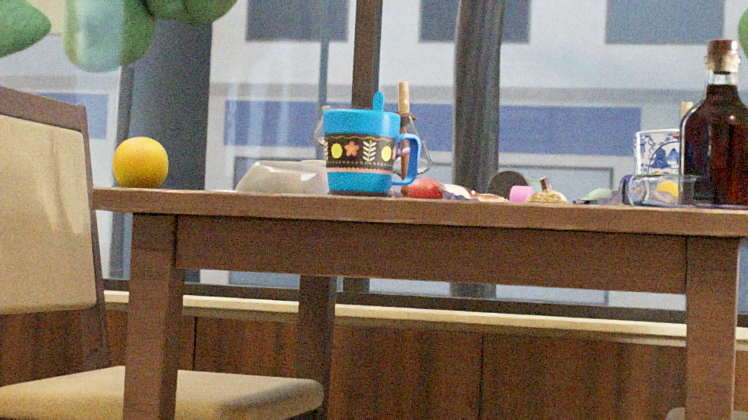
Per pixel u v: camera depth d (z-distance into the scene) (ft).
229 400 6.383
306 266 5.614
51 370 9.557
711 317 5.163
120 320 9.436
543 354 8.683
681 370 8.462
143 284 5.761
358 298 9.346
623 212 5.130
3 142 6.937
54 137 7.505
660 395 8.489
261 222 5.670
